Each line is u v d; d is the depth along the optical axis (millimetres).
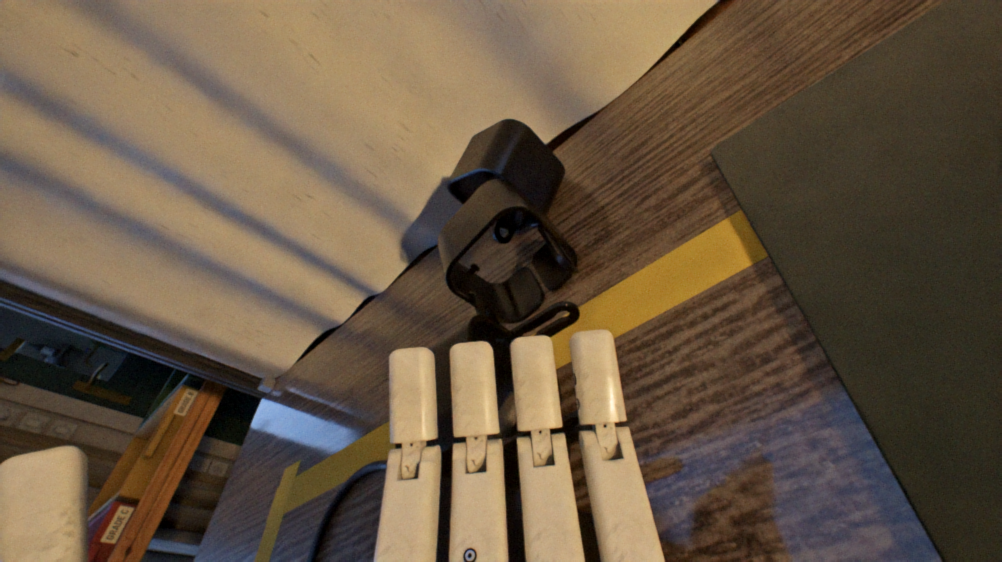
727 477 163
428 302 430
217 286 554
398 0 333
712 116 274
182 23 324
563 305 214
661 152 292
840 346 156
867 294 158
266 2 322
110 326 562
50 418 1855
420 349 135
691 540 160
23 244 475
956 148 162
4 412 1749
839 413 148
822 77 228
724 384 182
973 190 151
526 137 322
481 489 117
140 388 2163
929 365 135
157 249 503
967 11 186
